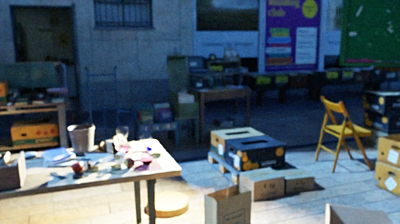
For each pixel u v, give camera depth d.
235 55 8.211
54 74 4.793
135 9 7.726
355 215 2.566
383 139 3.587
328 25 11.421
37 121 4.657
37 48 10.842
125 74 7.843
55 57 10.038
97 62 7.599
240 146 3.728
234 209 1.739
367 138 5.100
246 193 1.769
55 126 4.488
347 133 4.008
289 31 9.322
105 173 1.969
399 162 3.445
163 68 8.108
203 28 12.267
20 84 4.695
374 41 4.930
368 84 9.264
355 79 8.775
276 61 9.350
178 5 7.967
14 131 4.331
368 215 2.539
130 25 7.749
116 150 2.382
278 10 9.105
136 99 8.025
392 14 4.798
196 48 8.546
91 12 7.382
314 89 8.622
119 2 7.582
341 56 5.111
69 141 5.123
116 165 2.067
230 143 3.840
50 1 7.089
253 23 12.868
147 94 8.090
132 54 7.817
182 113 5.080
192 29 8.178
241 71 7.735
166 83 8.195
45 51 10.933
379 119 4.817
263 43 9.074
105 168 2.047
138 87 7.992
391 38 4.855
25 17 10.585
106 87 7.756
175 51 8.106
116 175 1.938
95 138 5.496
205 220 1.758
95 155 2.276
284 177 3.438
